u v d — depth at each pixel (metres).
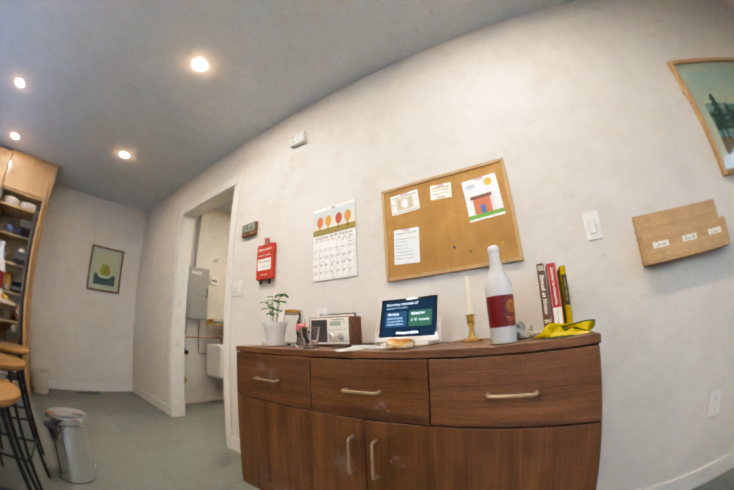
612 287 0.914
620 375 0.821
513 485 0.598
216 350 3.169
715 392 0.541
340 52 1.665
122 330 3.139
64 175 2.484
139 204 3.466
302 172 1.972
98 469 1.000
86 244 2.915
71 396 2.113
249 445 1.123
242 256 2.135
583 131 1.077
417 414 0.796
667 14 0.813
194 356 3.146
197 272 3.327
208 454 1.627
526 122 1.231
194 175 2.943
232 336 2.012
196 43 1.447
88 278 2.859
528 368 0.671
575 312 0.975
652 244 0.811
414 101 1.605
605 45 1.047
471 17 1.399
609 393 0.826
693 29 0.712
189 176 2.951
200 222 3.532
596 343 0.609
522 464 0.606
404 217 1.462
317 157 1.926
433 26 1.480
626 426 0.748
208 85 1.799
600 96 1.047
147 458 1.356
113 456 1.228
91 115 1.781
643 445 0.679
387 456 0.806
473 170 1.319
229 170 2.555
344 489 0.846
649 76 0.908
